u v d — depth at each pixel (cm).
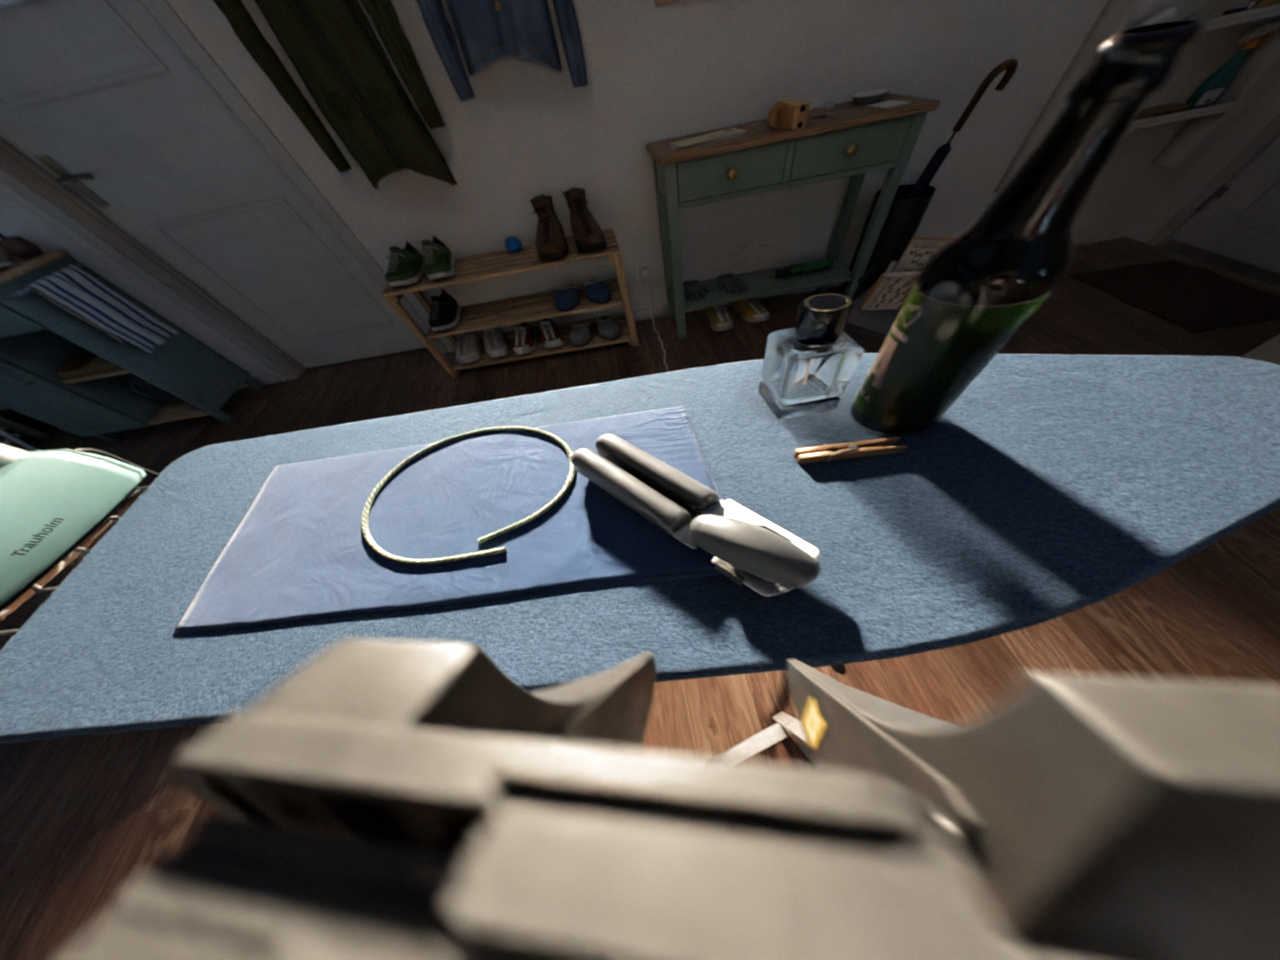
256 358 205.8
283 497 35.0
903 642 20.3
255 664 25.1
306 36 102.5
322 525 32.1
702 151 119.5
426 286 152.0
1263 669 77.3
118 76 118.5
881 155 125.6
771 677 89.5
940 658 86.8
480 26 103.9
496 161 138.7
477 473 33.2
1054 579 21.1
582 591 24.9
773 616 22.1
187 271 172.0
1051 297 164.4
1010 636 87.5
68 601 31.1
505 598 25.4
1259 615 83.0
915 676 85.4
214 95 124.1
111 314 157.0
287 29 101.4
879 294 92.5
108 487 39.5
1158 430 26.1
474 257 165.1
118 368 165.9
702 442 31.8
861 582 22.6
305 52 104.7
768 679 89.3
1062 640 85.5
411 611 25.9
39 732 24.4
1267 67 126.5
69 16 108.0
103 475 39.4
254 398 214.4
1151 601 87.7
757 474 28.8
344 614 26.5
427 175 131.7
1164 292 154.7
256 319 195.8
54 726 24.5
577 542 27.2
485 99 123.9
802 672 10.9
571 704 6.9
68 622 29.7
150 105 124.9
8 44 111.5
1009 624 20.2
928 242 84.7
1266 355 111.3
